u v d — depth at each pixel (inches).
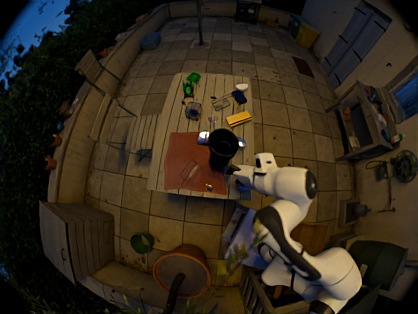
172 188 28.40
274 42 85.03
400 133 19.39
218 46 80.95
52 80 30.91
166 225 52.20
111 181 57.23
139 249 44.29
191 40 84.57
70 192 45.07
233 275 45.53
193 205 54.40
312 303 6.71
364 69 35.11
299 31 75.05
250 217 32.80
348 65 48.20
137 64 78.83
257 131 62.09
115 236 50.18
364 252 21.61
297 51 82.82
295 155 58.80
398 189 19.57
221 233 49.66
